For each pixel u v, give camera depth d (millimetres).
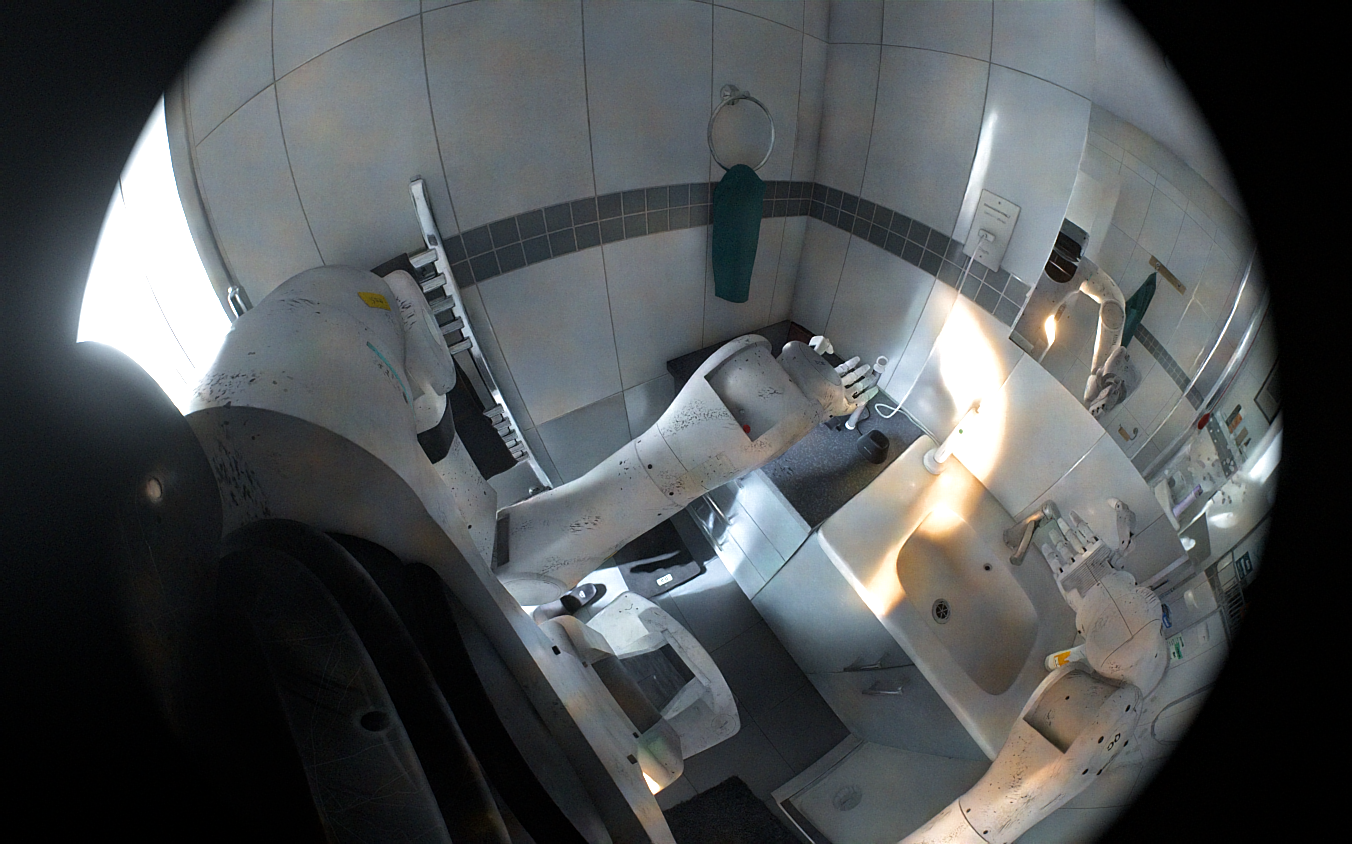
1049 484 428
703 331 903
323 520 54
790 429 246
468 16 193
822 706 883
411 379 159
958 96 302
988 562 498
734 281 715
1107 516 284
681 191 598
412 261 364
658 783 159
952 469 638
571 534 281
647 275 699
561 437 882
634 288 705
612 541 291
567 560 287
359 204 303
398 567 74
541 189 468
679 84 431
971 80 256
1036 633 335
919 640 400
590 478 300
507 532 311
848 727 734
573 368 760
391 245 380
